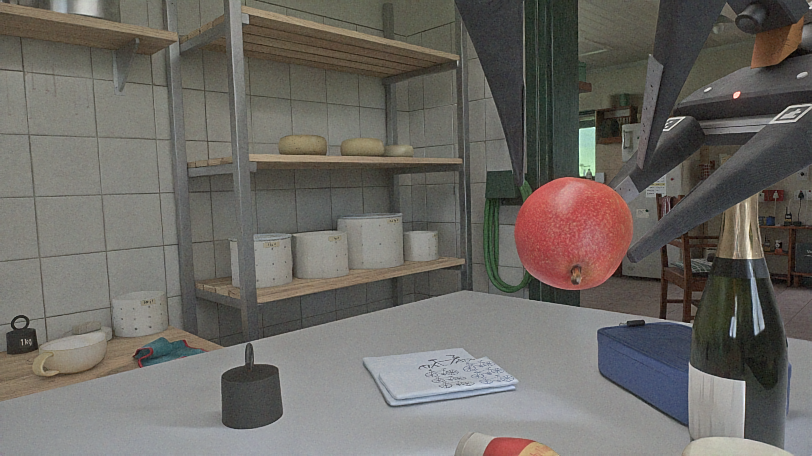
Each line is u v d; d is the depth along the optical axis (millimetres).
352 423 676
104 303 1444
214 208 1653
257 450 613
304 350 991
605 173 6783
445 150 2106
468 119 1871
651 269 5827
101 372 1100
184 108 1577
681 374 629
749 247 530
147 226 1516
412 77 1980
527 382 795
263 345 1032
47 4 1217
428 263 1805
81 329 1312
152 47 1420
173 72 1509
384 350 975
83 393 808
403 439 628
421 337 1051
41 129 1329
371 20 2073
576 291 1945
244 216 1288
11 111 1285
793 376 781
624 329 817
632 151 5870
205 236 1636
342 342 1035
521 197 1795
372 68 1914
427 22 2122
